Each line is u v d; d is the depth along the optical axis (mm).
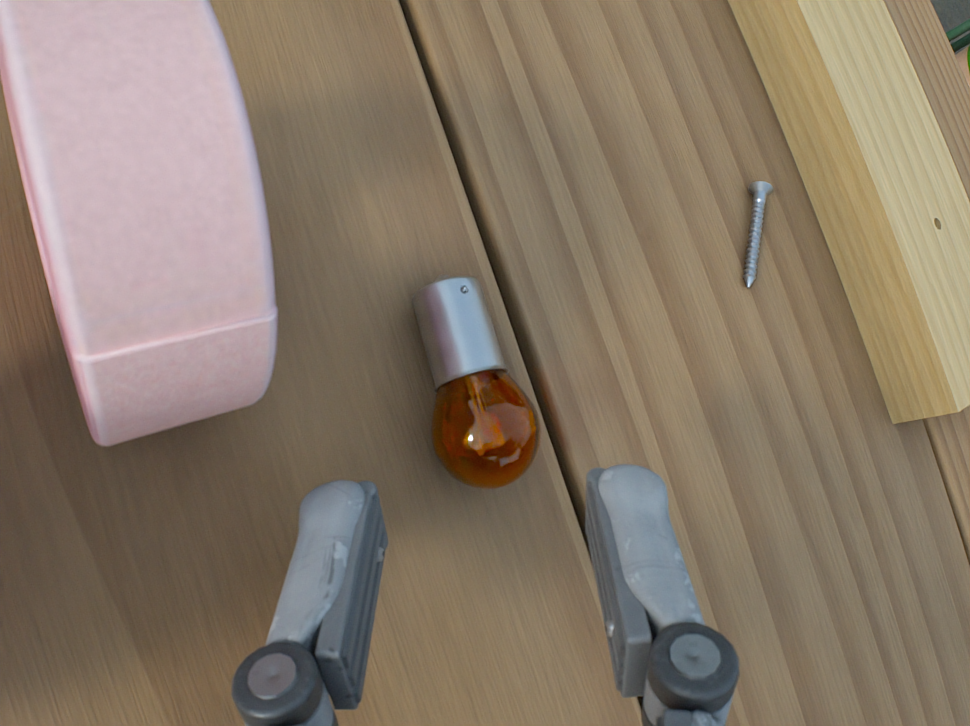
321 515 120
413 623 147
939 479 246
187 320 85
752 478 202
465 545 157
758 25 245
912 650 219
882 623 215
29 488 121
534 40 201
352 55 172
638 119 214
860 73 239
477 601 155
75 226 74
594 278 191
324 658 99
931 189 243
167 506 131
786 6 234
